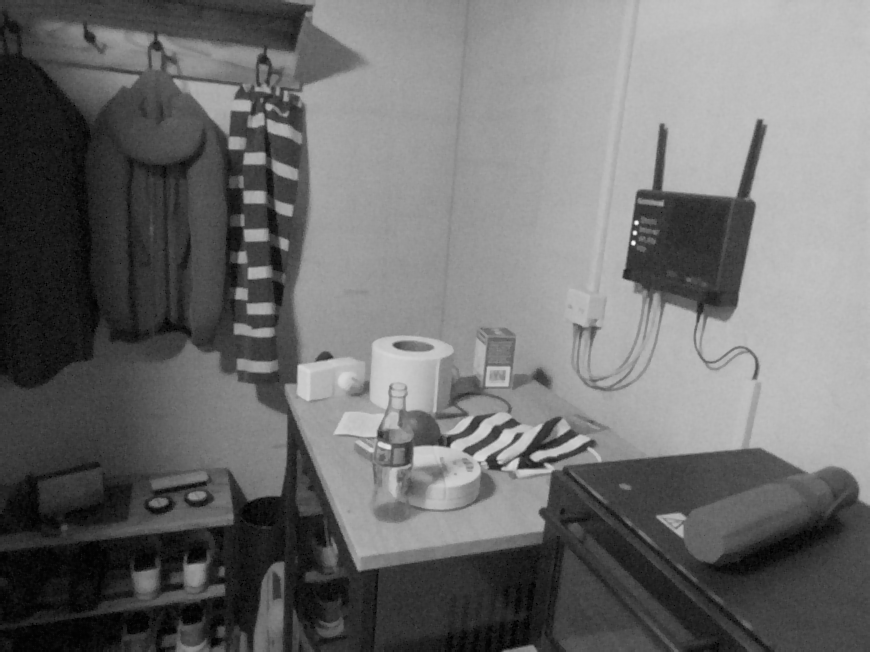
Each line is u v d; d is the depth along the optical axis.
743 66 0.971
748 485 0.750
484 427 1.106
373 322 2.045
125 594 1.990
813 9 0.862
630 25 1.194
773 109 0.923
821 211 0.856
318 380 1.203
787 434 0.911
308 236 1.907
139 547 1.795
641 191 1.125
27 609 1.606
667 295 1.132
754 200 0.956
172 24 1.635
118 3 1.585
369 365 2.078
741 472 0.783
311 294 1.954
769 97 0.929
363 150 1.898
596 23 1.311
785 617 0.521
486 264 1.809
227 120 1.753
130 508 1.718
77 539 1.586
